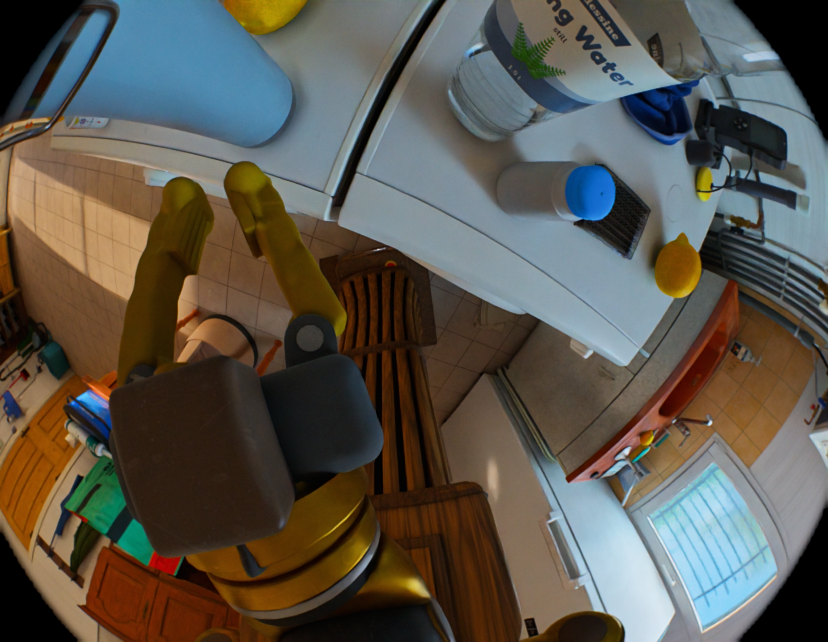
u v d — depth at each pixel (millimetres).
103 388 427
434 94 160
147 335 54
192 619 436
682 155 173
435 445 352
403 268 873
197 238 80
